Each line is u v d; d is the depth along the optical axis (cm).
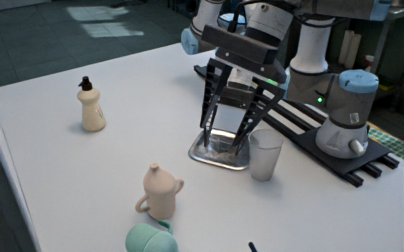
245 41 56.3
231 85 102.2
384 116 270.7
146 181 83.0
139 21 453.0
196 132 115.1
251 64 61.9
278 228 84.1
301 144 104.1
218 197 92.6
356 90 89.1
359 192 92.0
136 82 142.8
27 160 107.2
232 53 64.2
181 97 132.5
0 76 347.1
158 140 112.5
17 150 111.2
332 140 98.7
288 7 59.1
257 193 93.2
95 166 103.9
